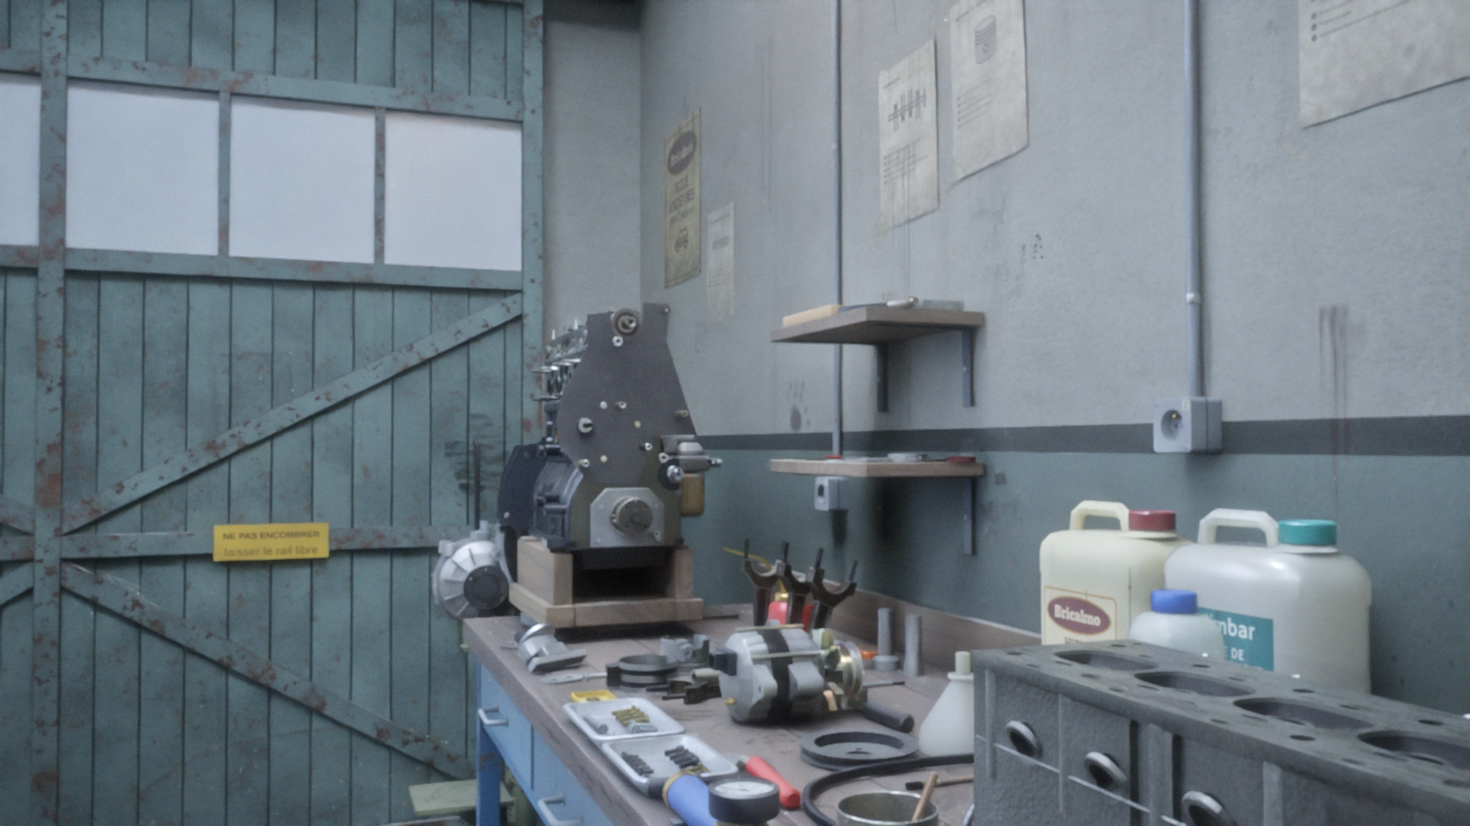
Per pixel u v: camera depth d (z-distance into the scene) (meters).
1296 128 1.261
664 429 2.186
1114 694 0.715
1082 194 1.609
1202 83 1.394
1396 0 1.144
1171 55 1.445
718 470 3.016
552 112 3.652
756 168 2.778
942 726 1.358
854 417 2.272
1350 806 0.556
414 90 3.398
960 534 1.900
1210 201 1.381
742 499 2.849
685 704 1.625
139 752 3.122
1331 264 1.217
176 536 3.145
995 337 1.809
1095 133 1.583
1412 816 0.525
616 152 3.724
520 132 3.539
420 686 3.384
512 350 3.504
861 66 2.255
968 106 1.884
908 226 2.074
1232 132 1.348
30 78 3.076
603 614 2.143
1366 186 1.177
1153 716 0.681
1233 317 1.345
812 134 2.471
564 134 3.664
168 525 3.158
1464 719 0.648
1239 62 1.339
